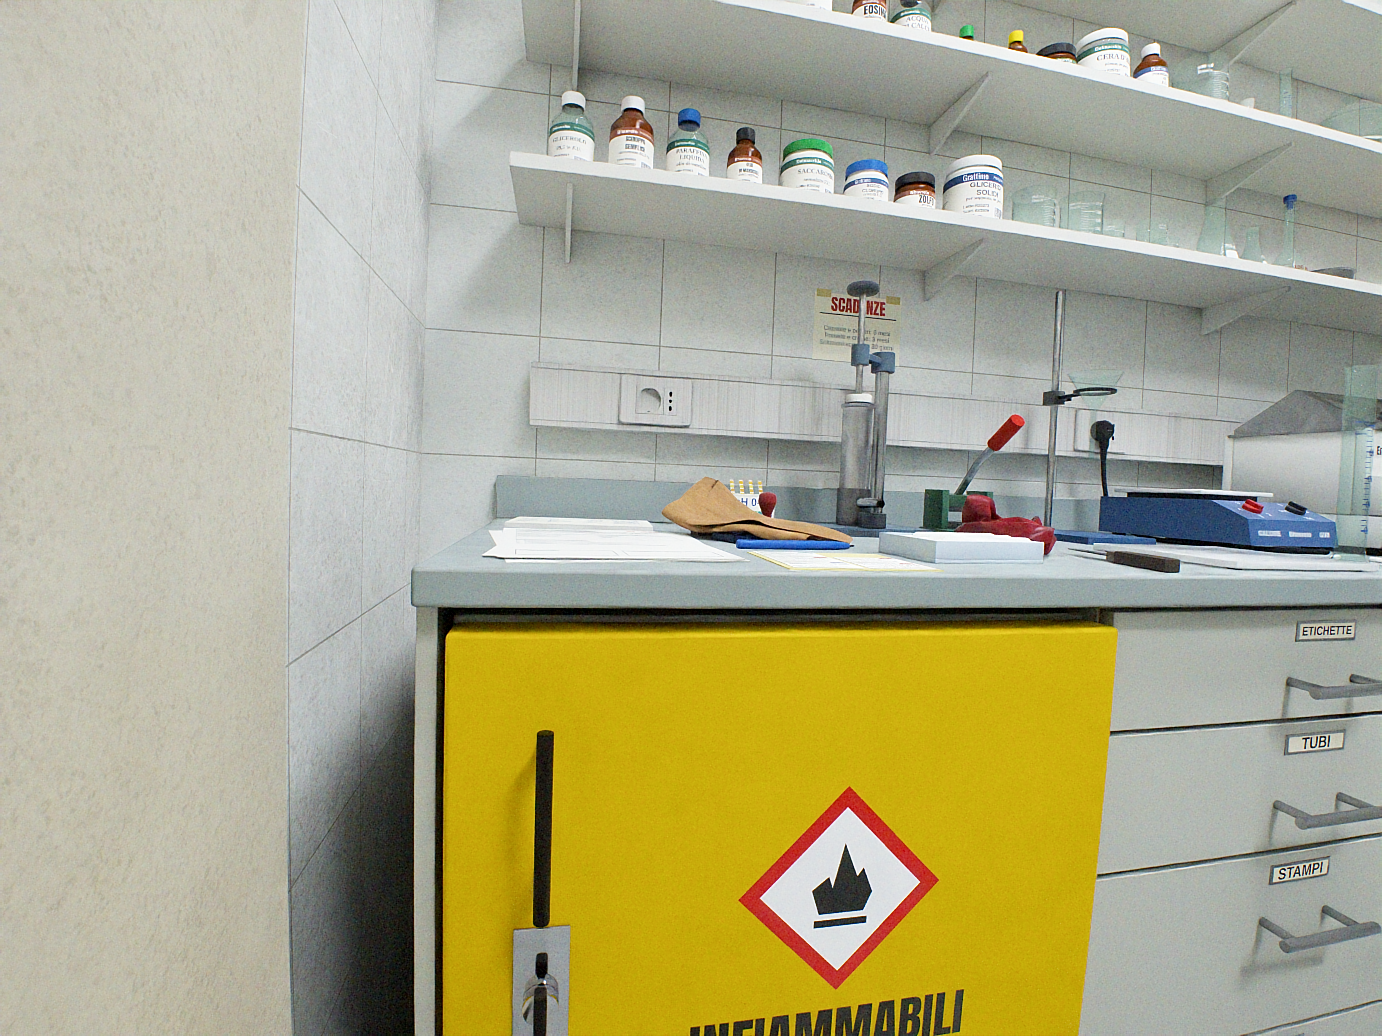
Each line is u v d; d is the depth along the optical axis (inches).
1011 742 21.71
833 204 35.88
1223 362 51.14
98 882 9.03
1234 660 24.35
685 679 19.40
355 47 24.42
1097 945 23.75
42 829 7.98
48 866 8.07
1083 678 22.16
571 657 18.72
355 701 27.85
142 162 9.57
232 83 12.02
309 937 22.67
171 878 10.89
